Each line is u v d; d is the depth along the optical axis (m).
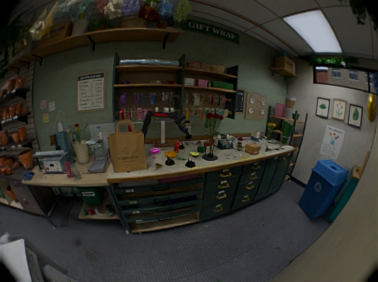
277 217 1.400
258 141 1.893
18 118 0.597
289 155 1.645
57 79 0.886
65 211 1.128
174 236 1.218
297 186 2.034
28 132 0.831
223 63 1.577
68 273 0.356
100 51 1.009
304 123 1.859
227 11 0.988
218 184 1.239
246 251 0.986
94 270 0.560
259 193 1.651
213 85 1.415
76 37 0.659
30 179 0.596
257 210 1.596
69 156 1.045
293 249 0.838
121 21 0.792
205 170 1.078
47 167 0.783
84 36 0.708
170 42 1.261
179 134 1.700
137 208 1.083
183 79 1.257
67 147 1.034
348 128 1.080
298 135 1.850
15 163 0.660
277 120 2.337
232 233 1.257
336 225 0.322
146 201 1.036
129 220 1.042
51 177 0.760
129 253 0.903
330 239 0.255
